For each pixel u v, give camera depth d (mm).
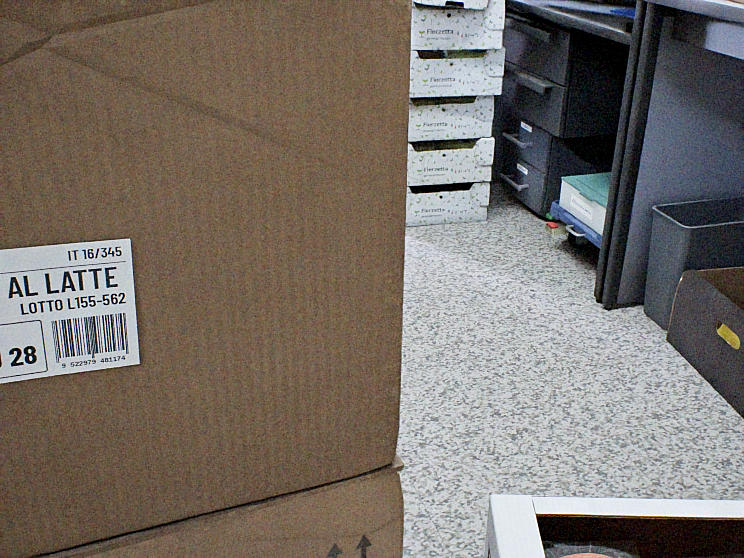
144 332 412
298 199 411
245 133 386
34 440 415
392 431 503
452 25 2152
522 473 1424
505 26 2384
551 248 2284
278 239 417
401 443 1496
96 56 349
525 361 1752
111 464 437
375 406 489
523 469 1434
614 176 1844
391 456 513
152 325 412
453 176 2365
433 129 2301
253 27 367
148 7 348
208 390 440
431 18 2138
